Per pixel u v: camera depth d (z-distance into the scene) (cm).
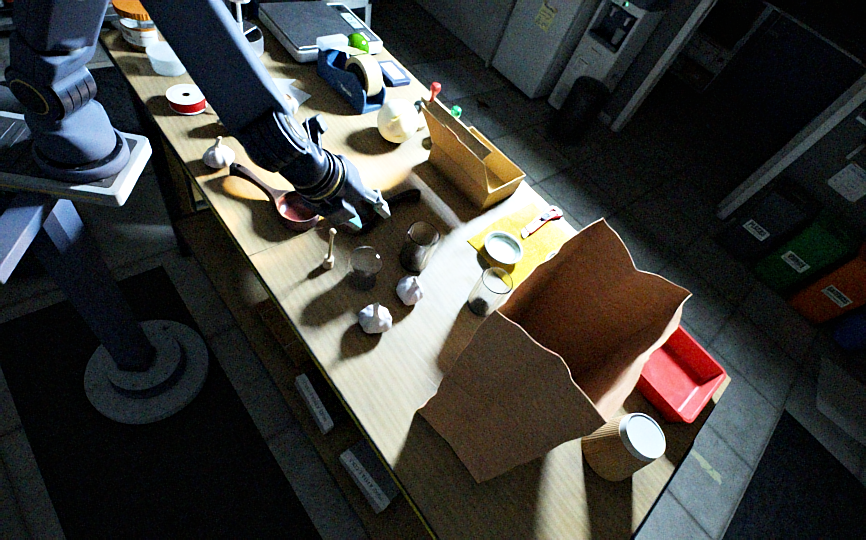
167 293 164.2
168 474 131.1
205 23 40.0
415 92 130.3
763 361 234.4
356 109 116.6
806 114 401.0
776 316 261.0
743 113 445.6
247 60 41.0
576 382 72.6
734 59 396.7
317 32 124.9
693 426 86.6
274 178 94.3
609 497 73.1
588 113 290.7
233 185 90.0
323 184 50.0
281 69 118.3
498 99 321.4
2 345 138.6
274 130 41.8
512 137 296.2
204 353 150.4
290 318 76.2
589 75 304.2
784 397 222.9
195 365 147.3
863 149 239.5
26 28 50.7
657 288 57.5
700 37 397.9
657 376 91.2
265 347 139.8
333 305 80.0
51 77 55.8
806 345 252.9
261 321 144.6
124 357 126.6
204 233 158.3
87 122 66.6
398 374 75.5
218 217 85.6
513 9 309.1
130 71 101.4
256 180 88.1
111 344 119.6
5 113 73.3
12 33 52.4
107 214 176.9
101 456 129.1
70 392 136.5
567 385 44.0
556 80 330.8
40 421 129.7
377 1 340.2
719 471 186.0
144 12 99.7
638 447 68.0
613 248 59.6
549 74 316.4
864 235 254.0
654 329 58.2
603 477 74.6
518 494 69.2
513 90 336.1
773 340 247.1
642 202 293.7
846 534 184.3
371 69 110.2
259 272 79.8
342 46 116.8
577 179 288.1
